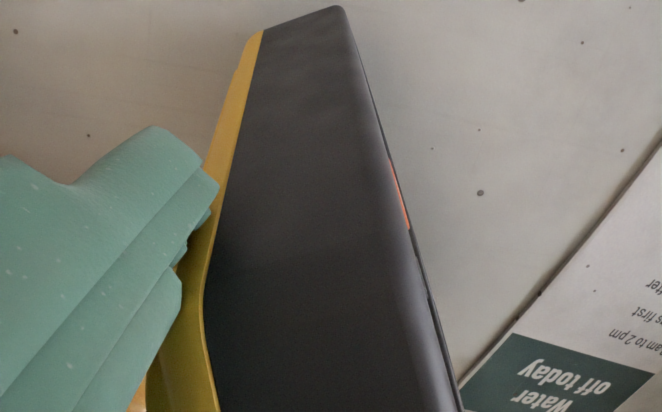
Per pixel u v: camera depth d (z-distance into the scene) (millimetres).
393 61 162
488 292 219
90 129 169
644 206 195
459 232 200
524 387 254
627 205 194
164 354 53
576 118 175
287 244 55
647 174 186
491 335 234
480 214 196
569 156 183
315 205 59
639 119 176
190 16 151
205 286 54
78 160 176
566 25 157
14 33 150
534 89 169
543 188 191
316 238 54
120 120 168
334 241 53
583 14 155
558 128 177
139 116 168
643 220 198
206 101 166
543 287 218
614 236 202
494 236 202
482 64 163
